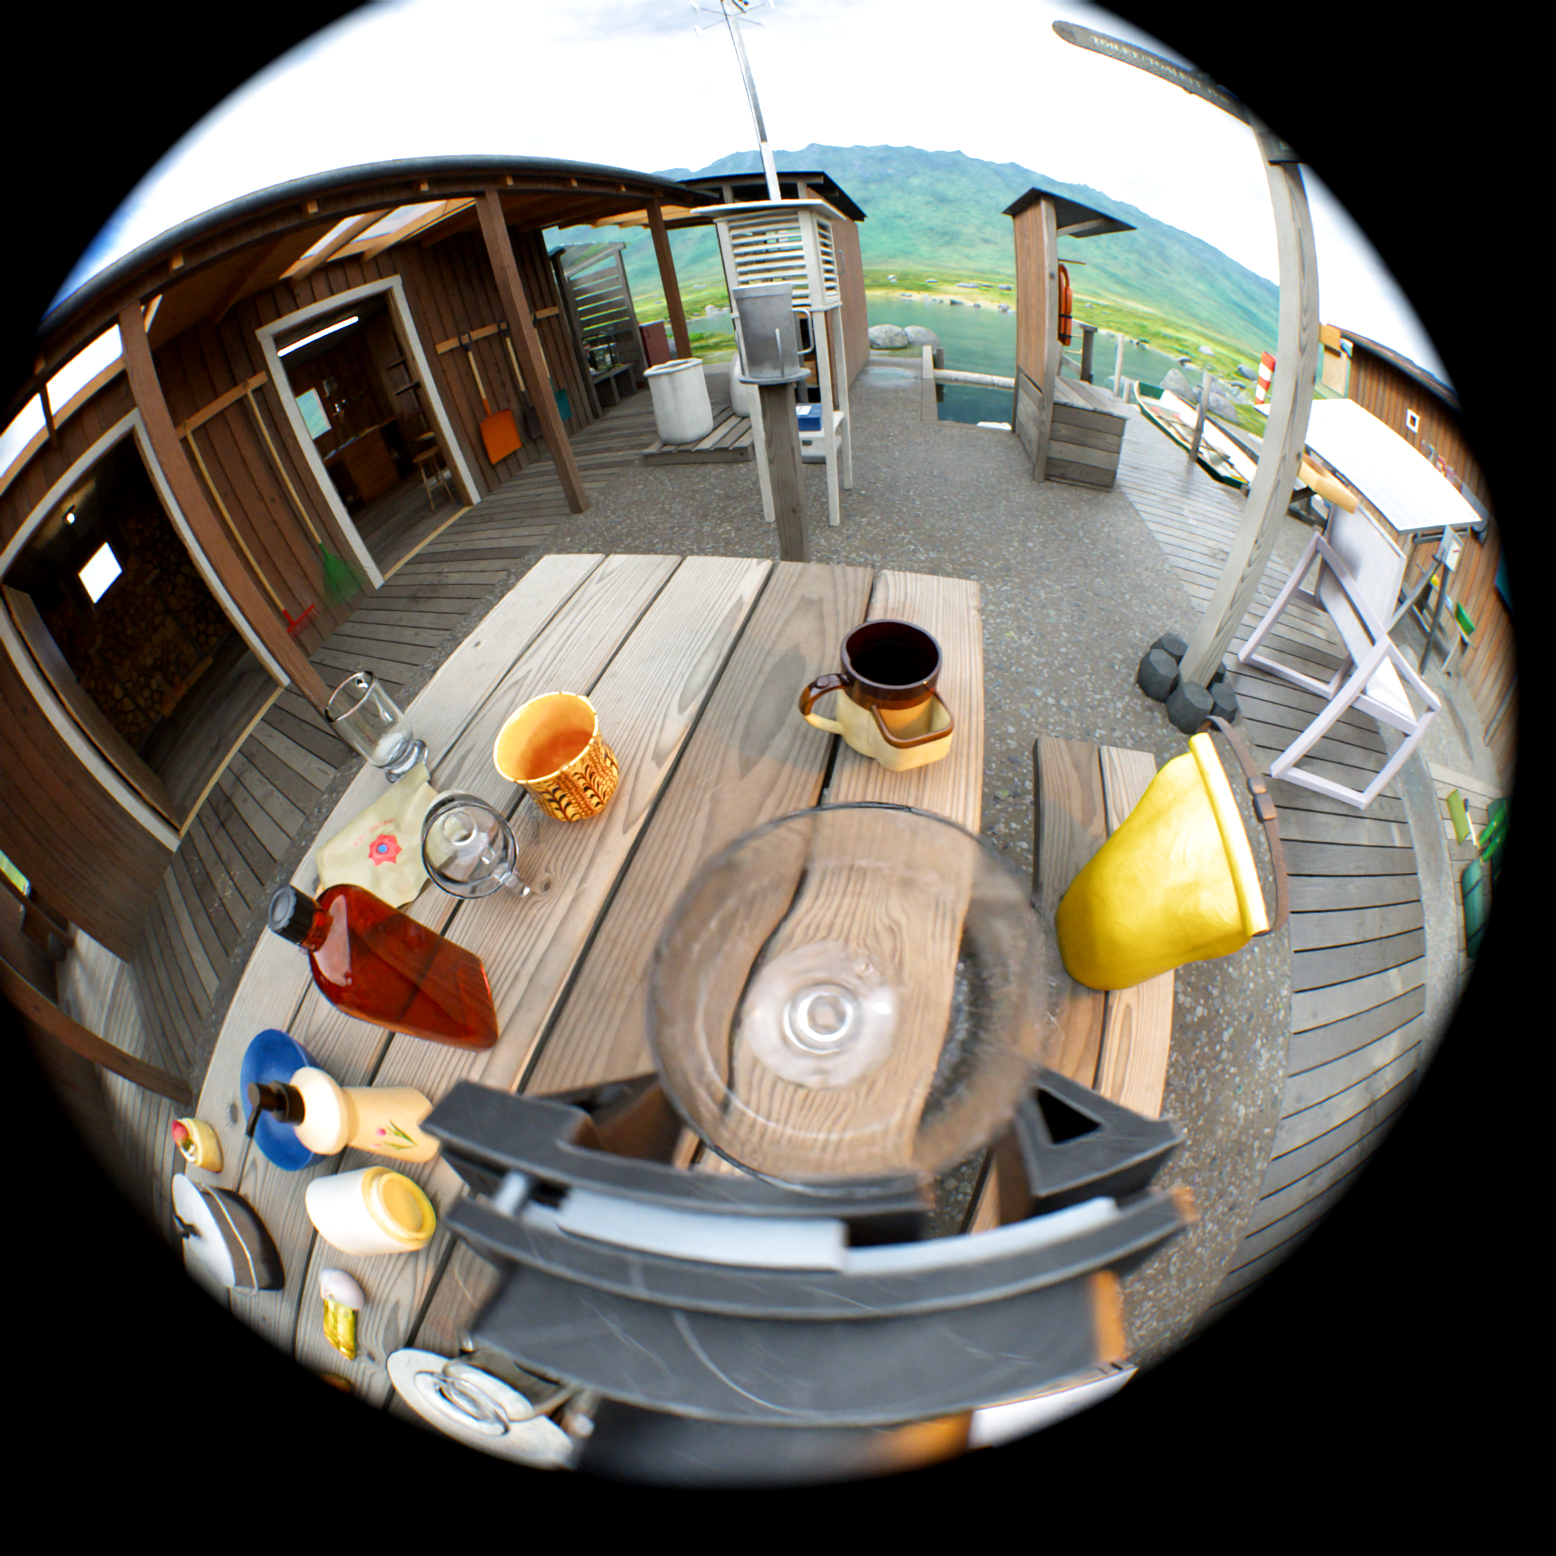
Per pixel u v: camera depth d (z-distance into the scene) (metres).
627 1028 0.316
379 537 3.670
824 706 0.501
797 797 0.435
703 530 2.365
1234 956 0.672
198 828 1.537
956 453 2.728
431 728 0.579
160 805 1.446
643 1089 0.087
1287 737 0.988
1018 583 1.747
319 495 2.195
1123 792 0.646
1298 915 0.628
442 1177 0.220
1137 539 1.881
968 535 2.026
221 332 1.063
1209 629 1.028
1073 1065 0.407
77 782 0.785
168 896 1.238
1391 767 0.512
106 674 1.910
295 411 1.813
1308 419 0.428
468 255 2.458
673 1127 0.090
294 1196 0.156
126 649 2.256
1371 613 0.487
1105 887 0.425
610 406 5.131
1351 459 0.858
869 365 5.039
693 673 0.565
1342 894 0.562
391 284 2.008
